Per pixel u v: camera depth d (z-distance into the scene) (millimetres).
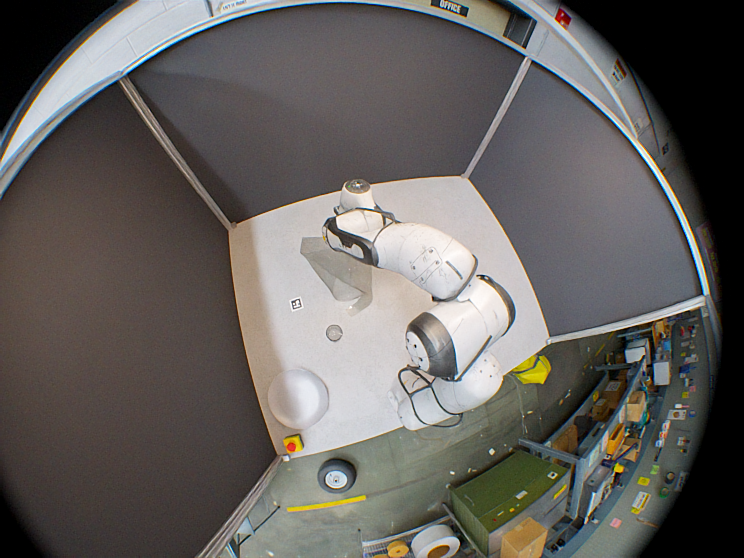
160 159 436
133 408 255
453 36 228
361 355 898
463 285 269
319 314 942
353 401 855
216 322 722
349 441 816
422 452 1507
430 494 1397
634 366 738
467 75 404
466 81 438
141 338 336
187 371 473
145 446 243
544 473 836
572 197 474
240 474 497
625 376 1064
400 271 365
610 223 324
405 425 504
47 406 78
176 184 553
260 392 871
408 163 983
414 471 1468
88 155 144
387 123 699
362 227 510
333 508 1404
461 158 967
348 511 1392
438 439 1526
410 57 362
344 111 608
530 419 1488
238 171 749
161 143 420
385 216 514
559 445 1099
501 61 271
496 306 268
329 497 1434
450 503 1352
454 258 259
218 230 924
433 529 1065
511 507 752
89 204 189
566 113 250
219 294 805
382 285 965
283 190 970
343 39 288
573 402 1460
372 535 1308
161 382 361
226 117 479
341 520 1367
